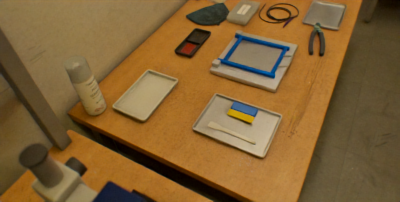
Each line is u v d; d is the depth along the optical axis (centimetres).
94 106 91.4
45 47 83.4
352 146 169.9
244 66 101.1
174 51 115.7
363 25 253.3
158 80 103.8
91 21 95.4
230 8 135.8
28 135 87.0
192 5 140.6
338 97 197.3
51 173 42.7
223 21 128.4
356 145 170.2
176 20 132.0
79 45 94.0
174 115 92.0
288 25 122.4
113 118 93.1
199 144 83.6
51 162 42.4
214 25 126.7
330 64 103.3
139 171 78.8
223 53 109.4
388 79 205.6
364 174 157.2
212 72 103.9
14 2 72.1
